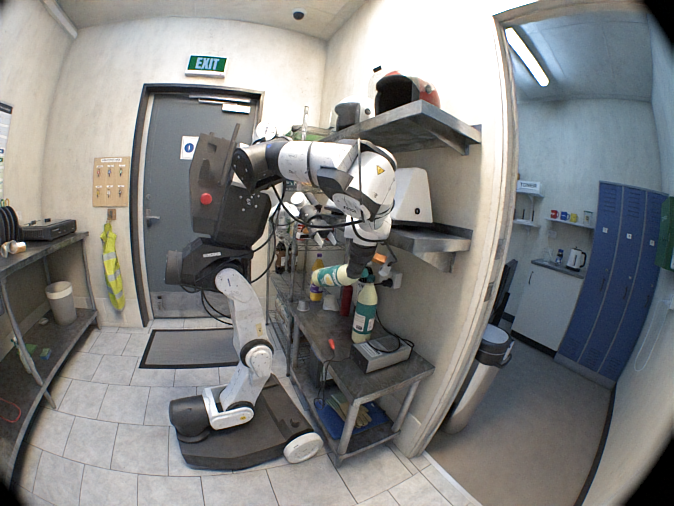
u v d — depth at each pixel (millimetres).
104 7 711
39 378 514
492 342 878
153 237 1749
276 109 1809
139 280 1670
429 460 822
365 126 771
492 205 643
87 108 1124
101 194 1354
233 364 1528
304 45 1744
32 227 812
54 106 936
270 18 1460
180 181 1758
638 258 749
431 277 894
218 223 647
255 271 2043
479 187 689
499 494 481
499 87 549
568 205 1687
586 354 1119
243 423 897
